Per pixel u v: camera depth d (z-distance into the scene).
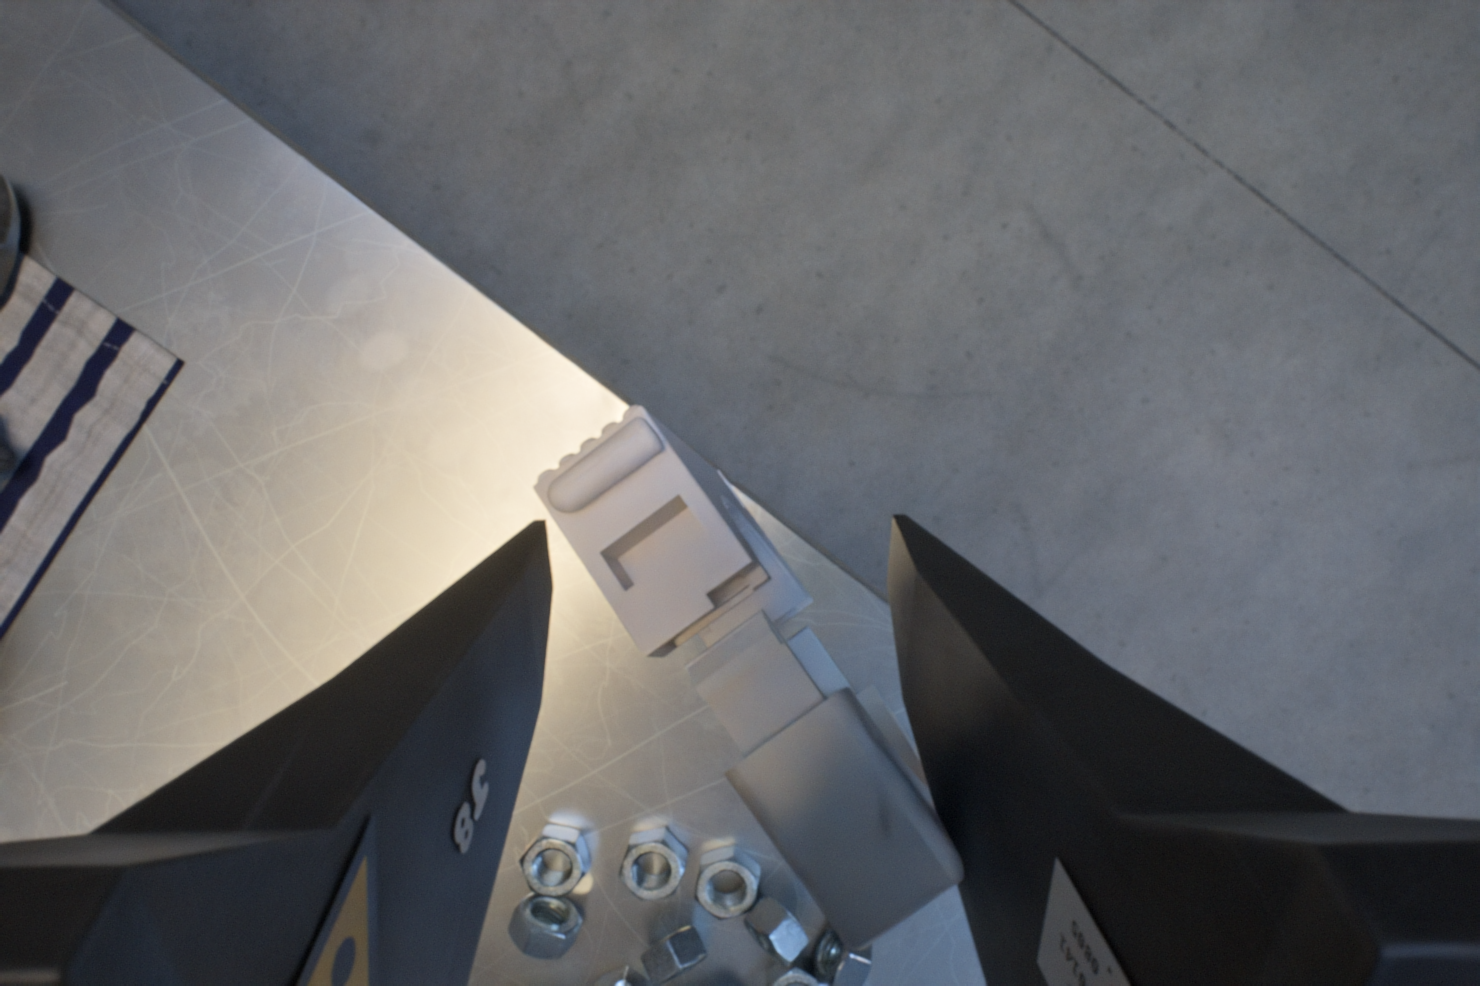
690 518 0.121
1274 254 1.181
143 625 0.323
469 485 0.317
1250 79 1.168
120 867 0.051
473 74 1.191
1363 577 1.204
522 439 0.315
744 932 0.325
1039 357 1.196
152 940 0.053
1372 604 1.206
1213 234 1.181
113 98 0.311
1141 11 1.165
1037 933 0.087
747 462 1.215
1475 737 1.214
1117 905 0.073
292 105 1.199
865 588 0.316
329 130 1.200
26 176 0.314
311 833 0.069
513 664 0.108
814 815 0.106
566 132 1.193
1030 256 1.188
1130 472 1.203
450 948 0.096
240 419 0.317
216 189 0.312
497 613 0.102
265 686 0.323
